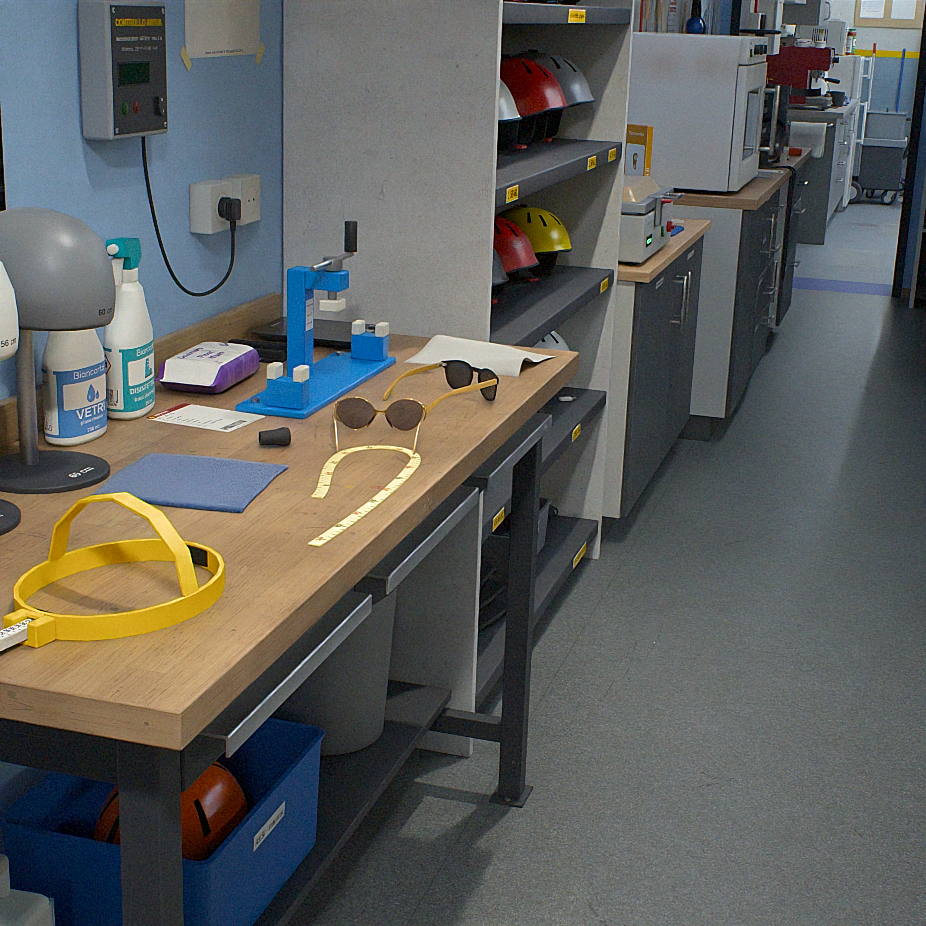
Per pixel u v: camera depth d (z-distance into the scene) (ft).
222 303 9.047
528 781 10.097
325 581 5.428
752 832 9.568
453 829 9.473
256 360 8.285
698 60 17.186
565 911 8.654
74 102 7.234
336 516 6.106
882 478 17.106
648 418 15.100
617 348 14.065
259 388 8.073
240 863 6.998
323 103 9.447
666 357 15.783
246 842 7.033
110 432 7.160
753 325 19.622
